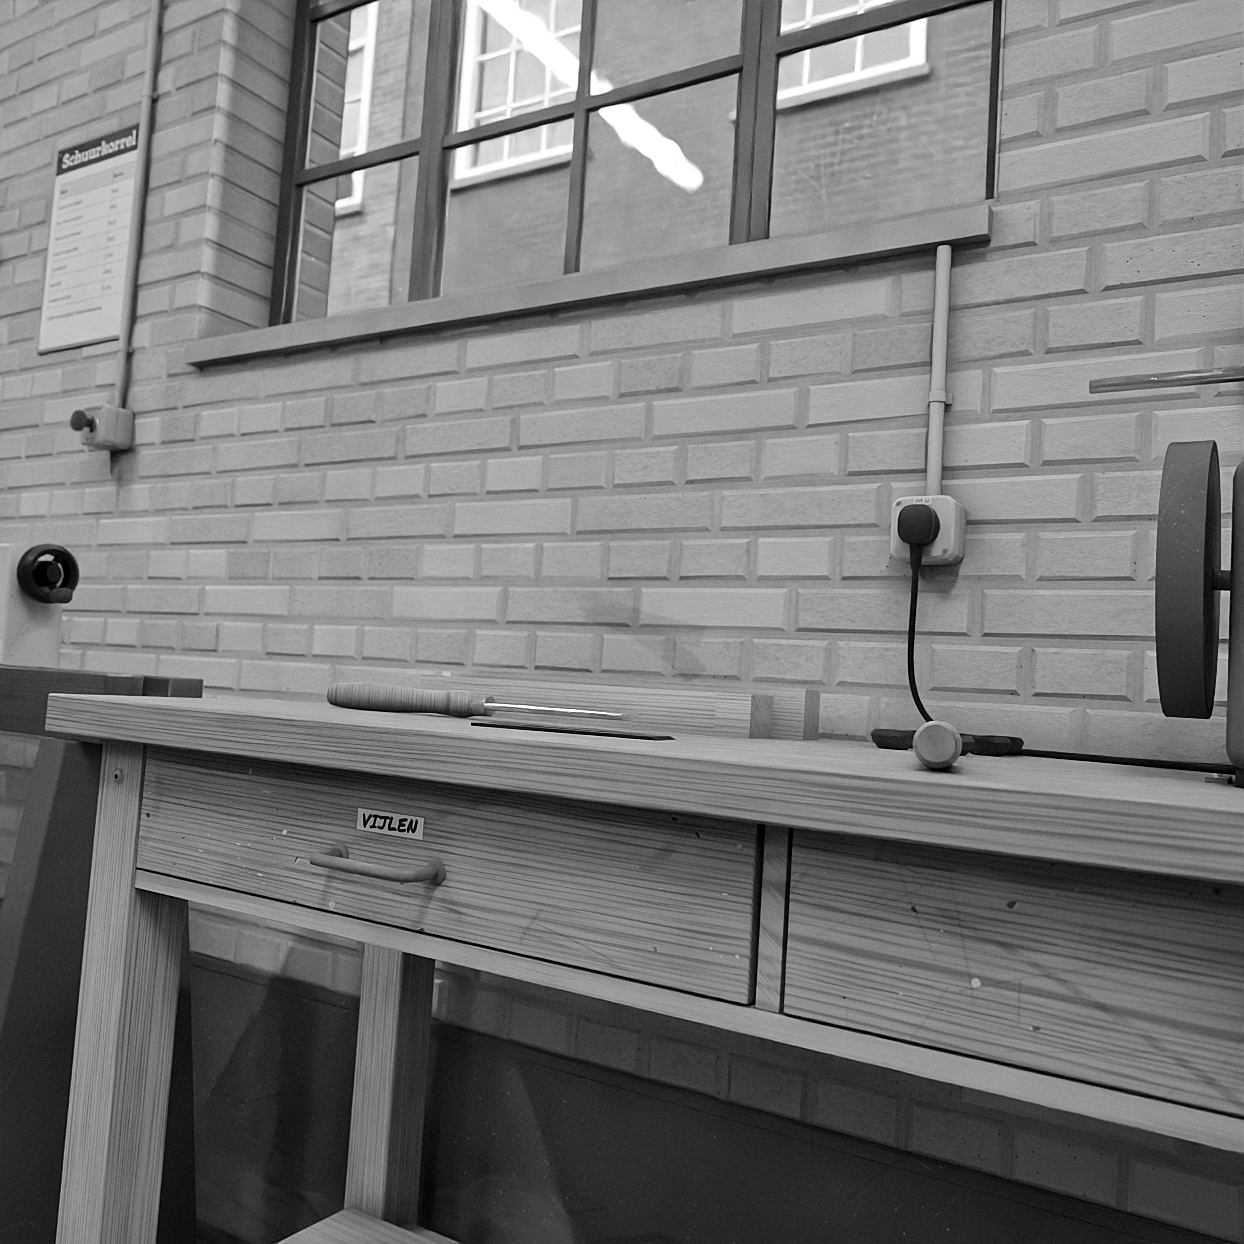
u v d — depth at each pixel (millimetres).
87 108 2228
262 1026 1725
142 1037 1109
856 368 1306
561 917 827
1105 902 633
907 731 1044
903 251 1280
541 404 1552
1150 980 617
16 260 2323
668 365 1443
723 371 1400
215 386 1932
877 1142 1212
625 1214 1362
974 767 811
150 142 2103
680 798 736
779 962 737
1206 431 1104
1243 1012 593
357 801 947
